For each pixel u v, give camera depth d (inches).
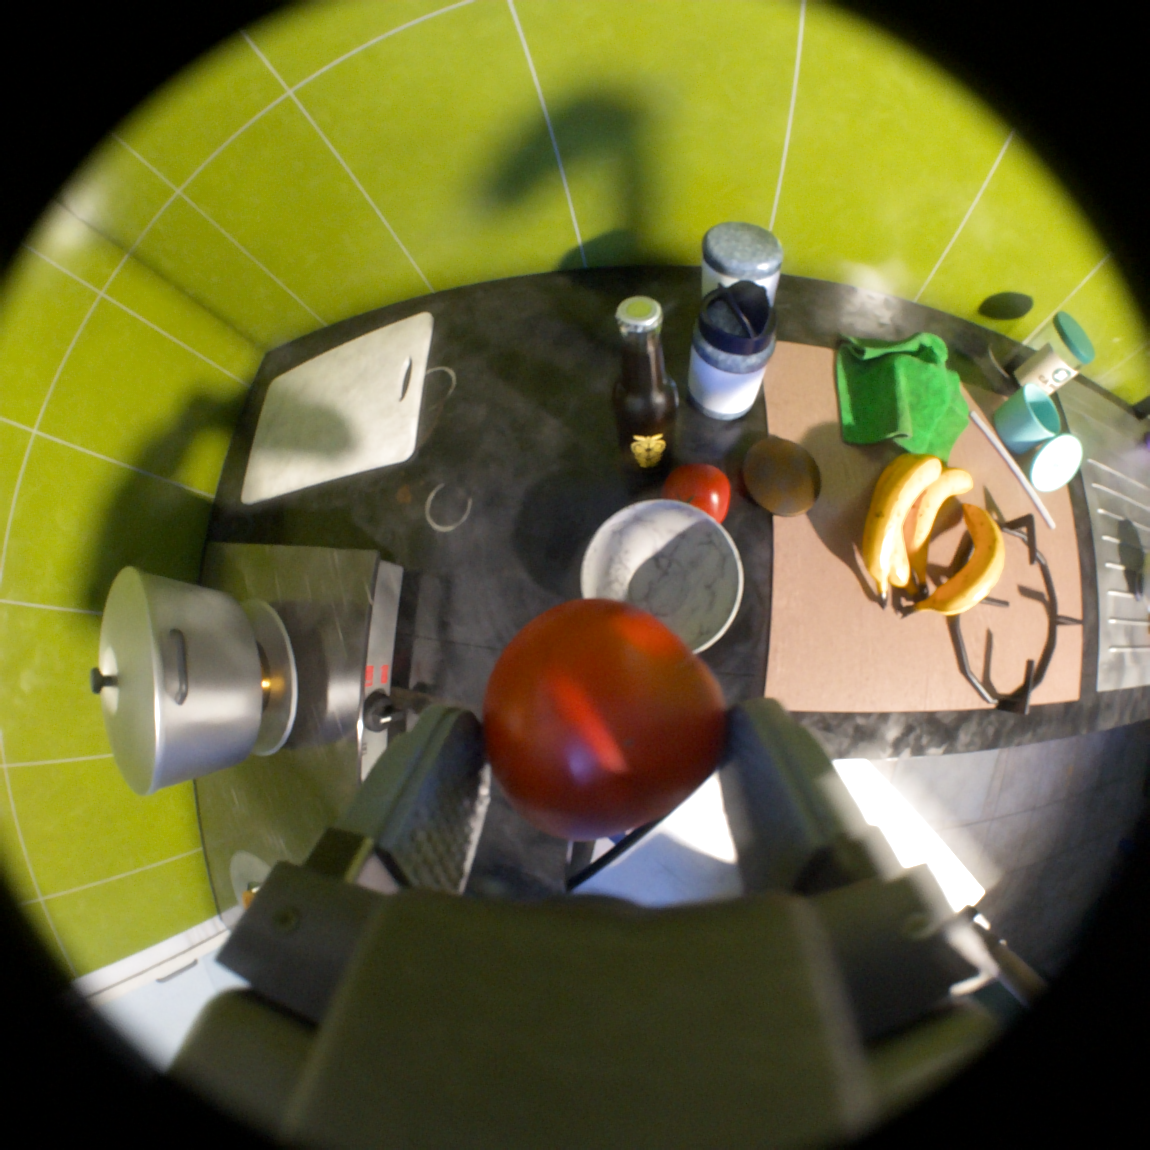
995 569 8.50
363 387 18.84
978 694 10.20
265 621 14.39
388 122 8.09
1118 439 7.66
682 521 12.85
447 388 17.85
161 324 14.03
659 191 11.84
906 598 11.76
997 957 3.54
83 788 10.32
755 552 13.60
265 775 13.52
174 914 13.62
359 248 15.32
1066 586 9.10
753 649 13.12
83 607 12.28
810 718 12.21
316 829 12.53
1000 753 30.24
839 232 11.06
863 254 11.66
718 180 10.56
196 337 17.13
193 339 16.95
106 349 10.80
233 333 20.12
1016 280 7.55
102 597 13.66
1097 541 8.41
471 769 3.58
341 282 17.78
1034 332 9.39
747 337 9.80
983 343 11.58
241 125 5.71
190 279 13.76
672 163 10.22
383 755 2.81
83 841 9.00
